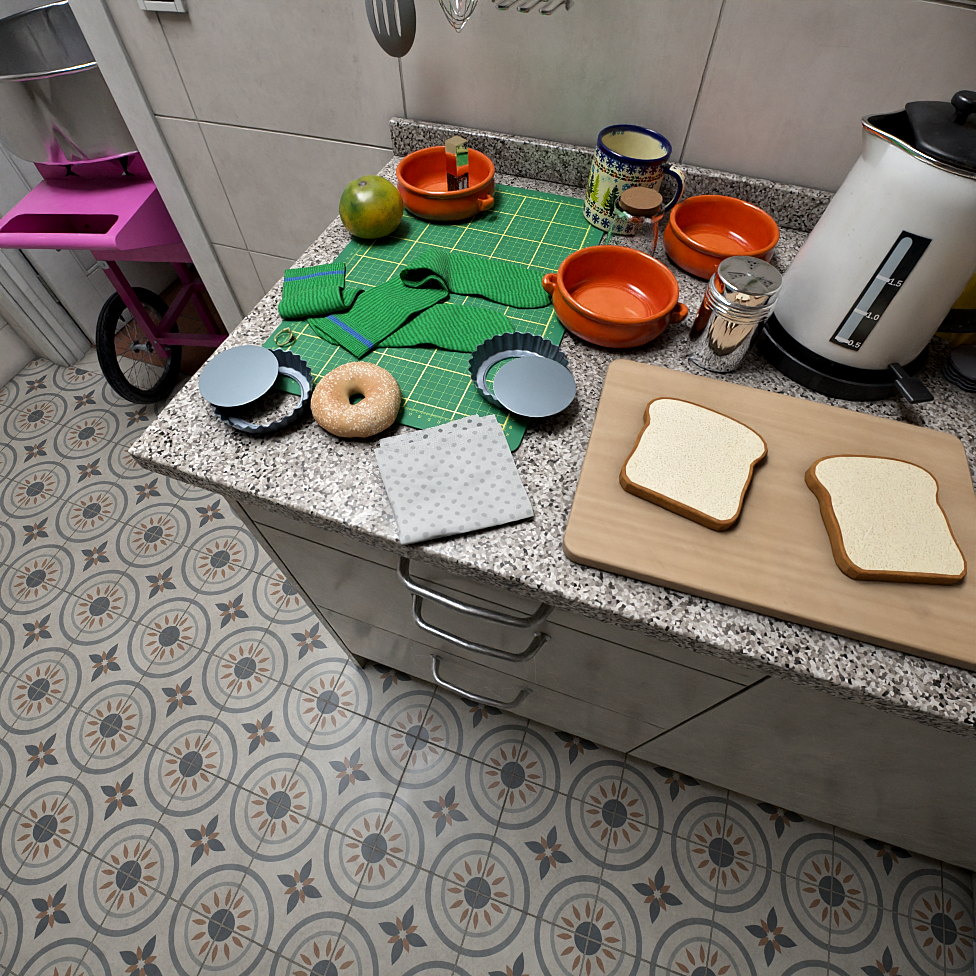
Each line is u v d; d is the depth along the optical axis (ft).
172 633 4.285
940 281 1.413
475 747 3.831
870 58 1.776
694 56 1.955
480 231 2.236
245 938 3.209
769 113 2.017
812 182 2.154
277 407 1.711
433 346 1.849
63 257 5.379
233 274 3.817
